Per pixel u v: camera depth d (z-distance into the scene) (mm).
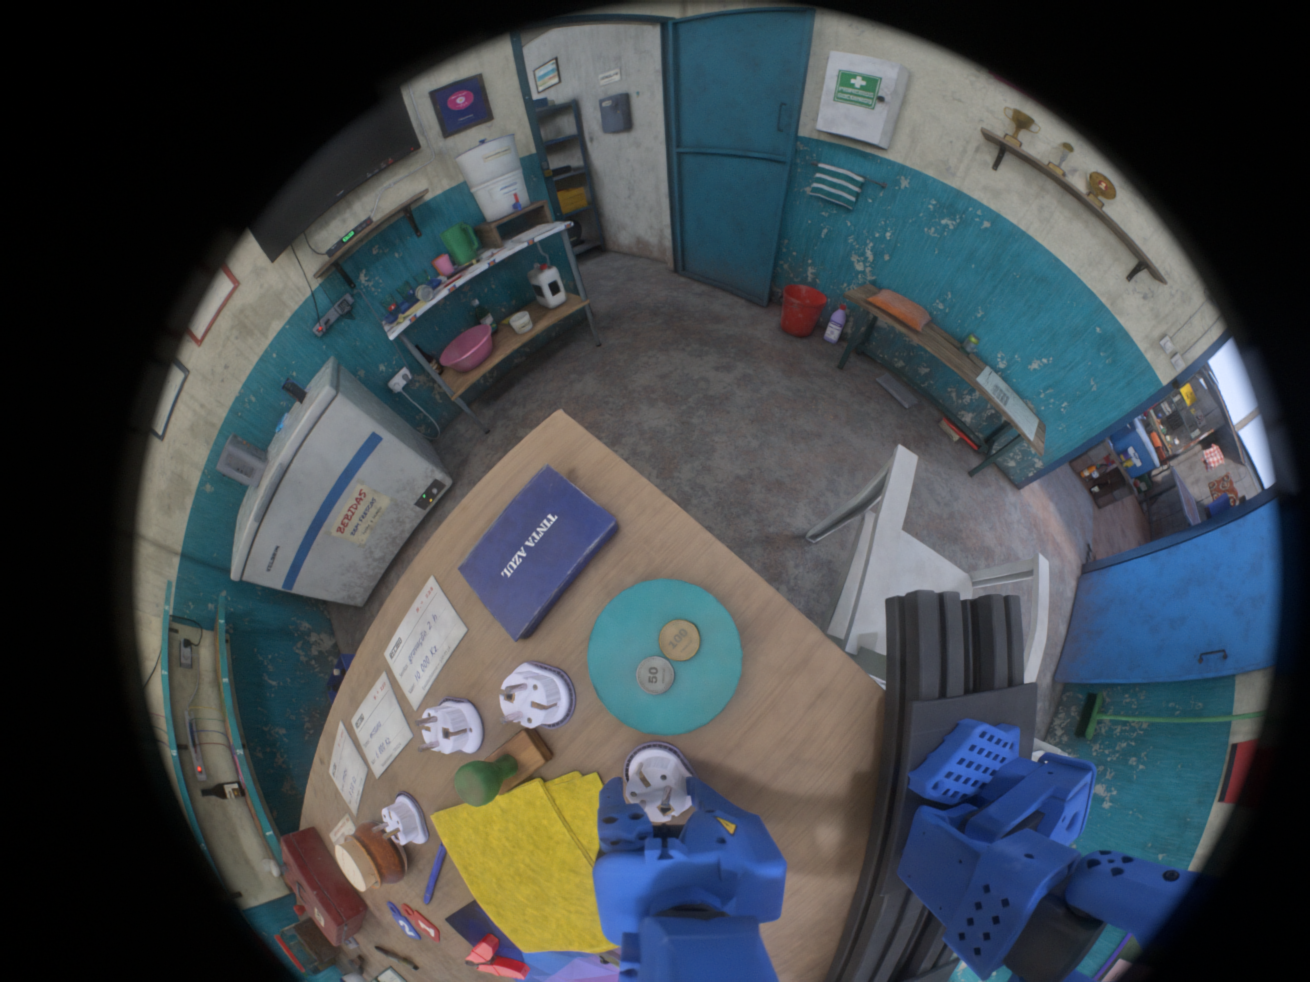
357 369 647
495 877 130
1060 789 63
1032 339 664
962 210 426
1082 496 1322
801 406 1331
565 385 1361
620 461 219
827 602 1102
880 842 139
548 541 187
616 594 194
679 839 75
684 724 164
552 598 184
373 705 163
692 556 201
